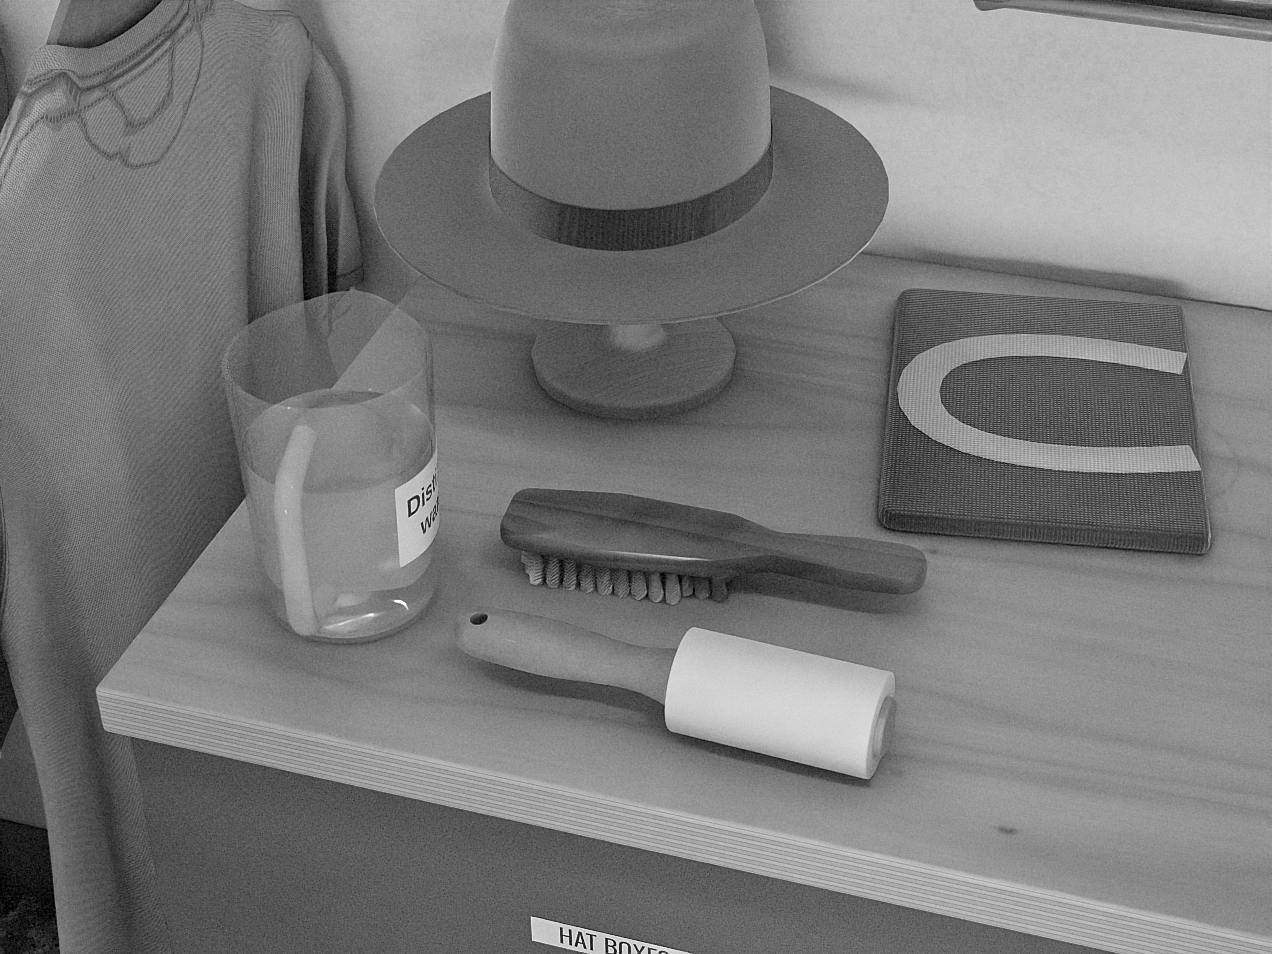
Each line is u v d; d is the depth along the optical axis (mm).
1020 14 1313
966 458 1213
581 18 1175
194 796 1130
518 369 1321
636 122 1131
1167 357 1296
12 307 1141
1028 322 1333
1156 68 1306
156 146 1242
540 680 1082
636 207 1155
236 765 1105
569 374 1289
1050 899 962
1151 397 1263
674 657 1021
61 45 1154
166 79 1240
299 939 1171
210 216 1317
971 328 1328
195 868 1164
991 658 1093
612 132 1133
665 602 1133
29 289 1151
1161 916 949
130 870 1407
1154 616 1119
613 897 1074
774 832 994
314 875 1136
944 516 1170
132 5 1210
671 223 1164
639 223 1159
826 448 1248
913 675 1083
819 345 1341
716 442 1254
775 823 998
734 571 1110
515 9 1178
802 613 1124
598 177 1147
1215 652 1095
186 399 1333
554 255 1175
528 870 1082
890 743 1042
